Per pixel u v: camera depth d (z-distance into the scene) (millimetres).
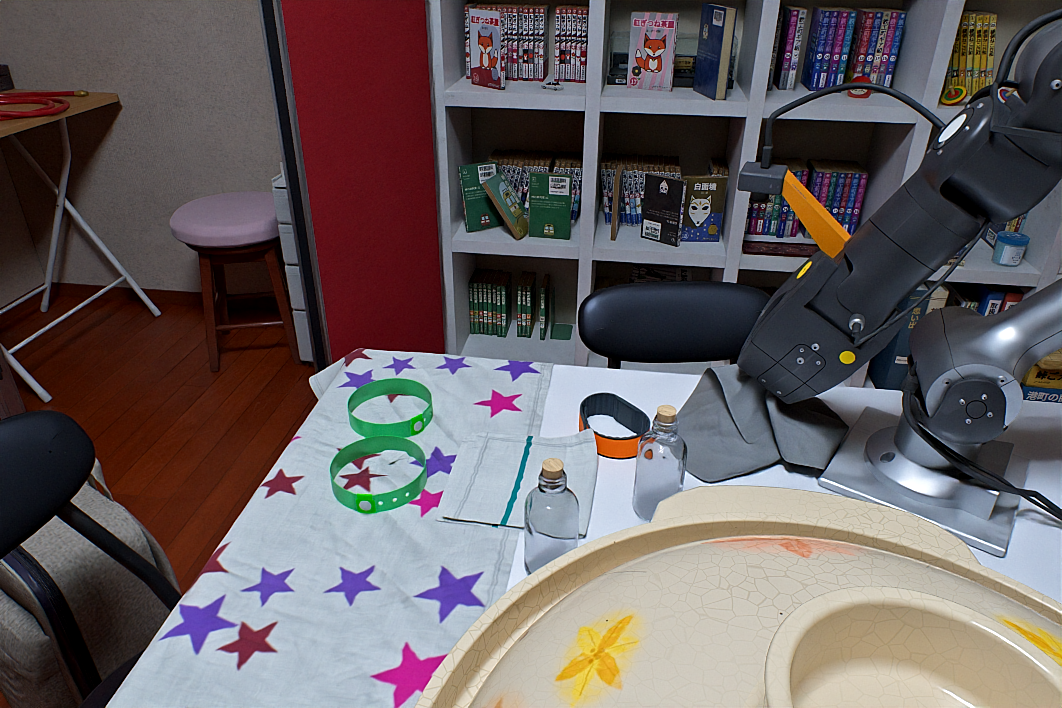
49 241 2500
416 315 1851
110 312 2486
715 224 1941
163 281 2516
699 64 1767
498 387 788
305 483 647
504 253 1962
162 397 2037
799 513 349
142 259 2485
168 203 2371
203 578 548
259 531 593
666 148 2065
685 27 1911
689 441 700
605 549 328
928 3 1656
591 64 1706
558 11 1819
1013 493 596
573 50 1867
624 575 285
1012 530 606
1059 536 600
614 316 1045
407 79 1617
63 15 2126
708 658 234
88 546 1005
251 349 2275
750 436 671
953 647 213
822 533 341
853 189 1921
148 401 2019
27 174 2389
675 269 2212
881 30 1733
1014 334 567
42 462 763
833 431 673
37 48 2183
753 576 269
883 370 1993
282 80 1215
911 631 217
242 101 2177
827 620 212
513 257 2285
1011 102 518
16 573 955
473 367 822
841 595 216
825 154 2016
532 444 693
